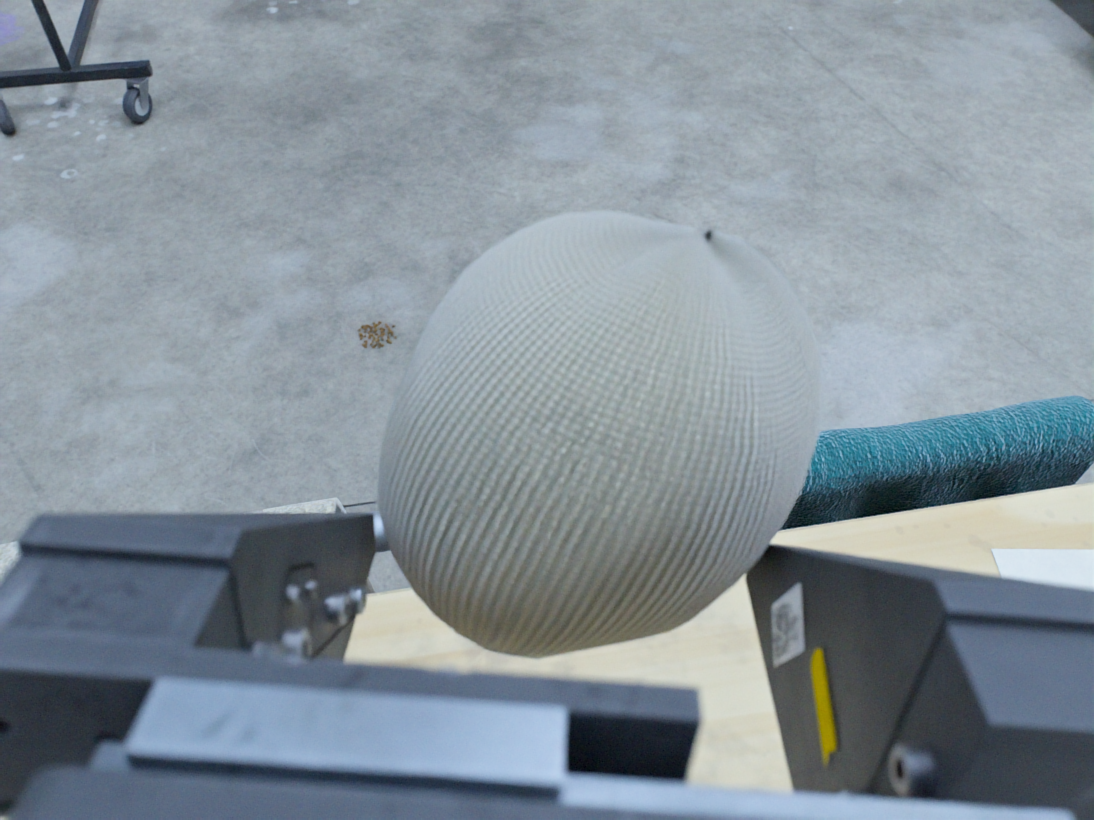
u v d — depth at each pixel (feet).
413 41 8.240
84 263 6.217
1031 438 1.855
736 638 1.340
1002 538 1.457
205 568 0.344
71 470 5.078
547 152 7.124
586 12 8.629
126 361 5.624
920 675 0.362
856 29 8.459
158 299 5.990
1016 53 8.195
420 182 6.854
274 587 0.404
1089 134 7.355
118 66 7.060
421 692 0.288
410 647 1.326
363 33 8.327
